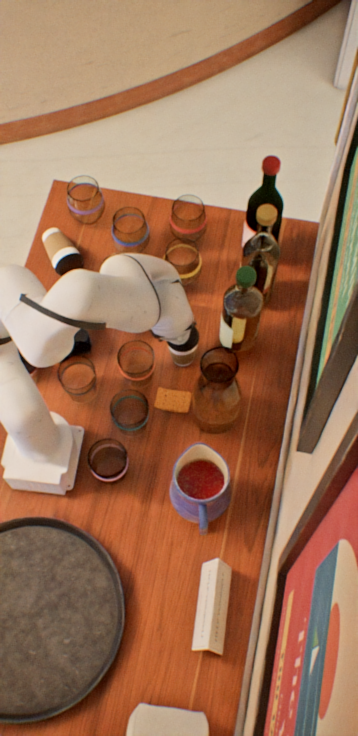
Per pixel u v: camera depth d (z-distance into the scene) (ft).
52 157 9.501
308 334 5.259
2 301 3.726
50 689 4.409
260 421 5.037
